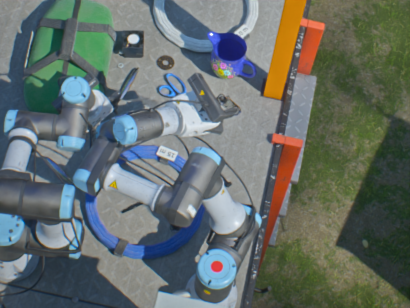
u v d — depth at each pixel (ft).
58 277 7.751
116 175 6.934
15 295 7.631
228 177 8.415
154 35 9.150
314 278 11.319
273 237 10.728
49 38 8.606
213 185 7.027
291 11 7.794
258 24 9.359
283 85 8.717
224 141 8.607
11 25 9.028
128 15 9.243
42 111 8.289
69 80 7.236
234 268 7.259
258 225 7.606
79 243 7.088
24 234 7.257
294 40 8.115
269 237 10.313
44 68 8.433
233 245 7.393
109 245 7.873
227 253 7.319
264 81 9.001
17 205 6.596
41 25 8.690
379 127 12.536
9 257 7.424
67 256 7.328
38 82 8.359
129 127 6.861
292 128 9.642
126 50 8.855
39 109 8.288
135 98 8.746
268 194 8.324
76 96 7.192
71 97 7.191
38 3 9.201
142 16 9.255
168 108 7.164
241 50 8.937
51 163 8.236
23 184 6.656
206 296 7.393
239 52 8.978
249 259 8.020
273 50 8.411
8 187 6.617
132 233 8.029
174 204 6.784
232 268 7.254
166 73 8.931
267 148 8.617
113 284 7.771
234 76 8.855
